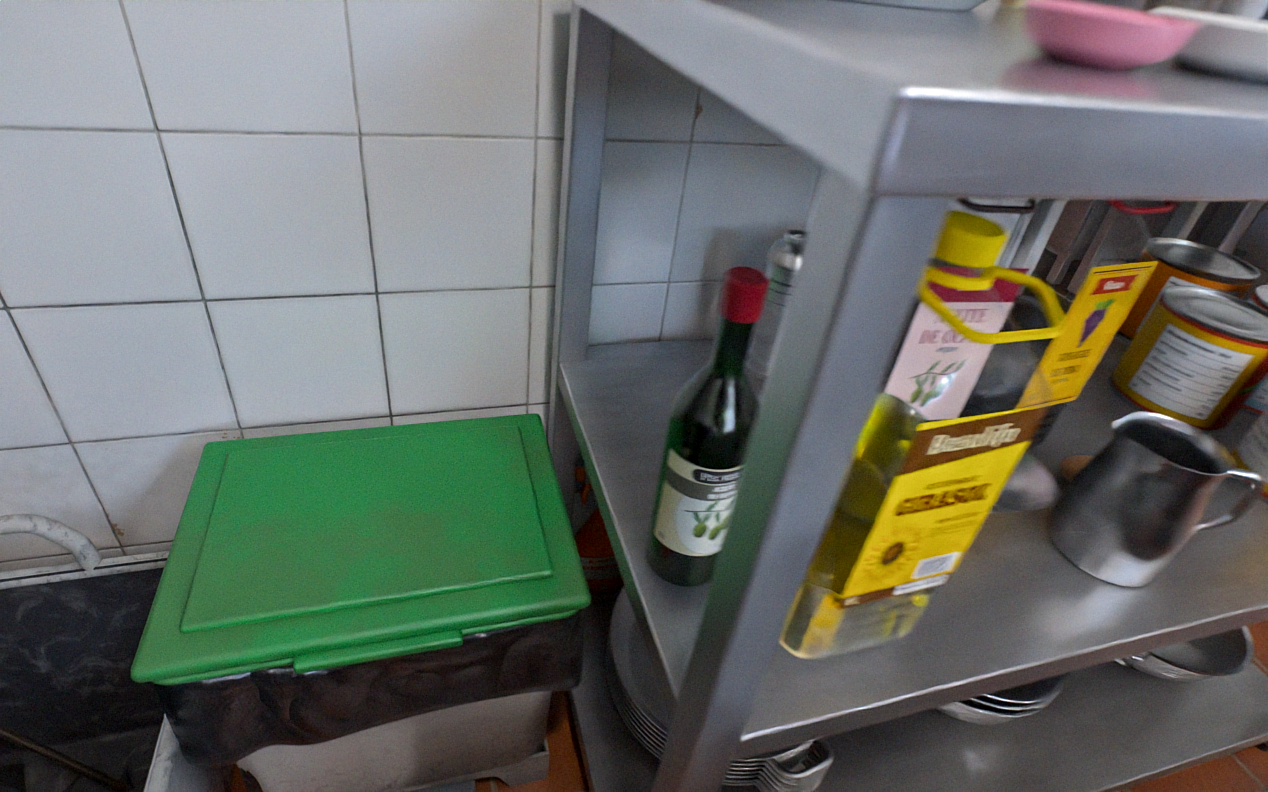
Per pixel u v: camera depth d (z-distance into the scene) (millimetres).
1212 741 1039
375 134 764
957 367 701
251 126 724
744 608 398
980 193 252
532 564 736
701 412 518
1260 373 874
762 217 970
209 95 696
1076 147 251
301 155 755
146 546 1004
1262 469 818
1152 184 273
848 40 294
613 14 513
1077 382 786
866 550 479
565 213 786
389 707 738
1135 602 663
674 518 575
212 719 655
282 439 863
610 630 961
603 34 679
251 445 848
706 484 543
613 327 1010
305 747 767
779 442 338
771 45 294
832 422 322
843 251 275
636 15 462
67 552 972
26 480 889
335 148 760
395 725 790
